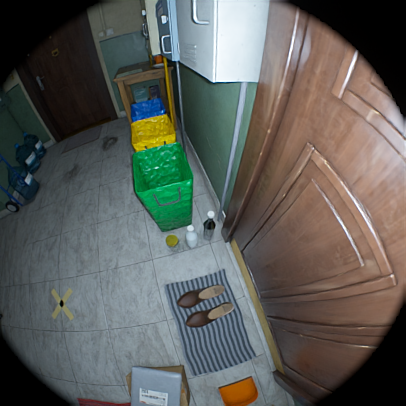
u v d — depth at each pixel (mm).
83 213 1224
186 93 1100
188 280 943
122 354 703
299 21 122
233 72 305
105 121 2042
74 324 773
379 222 156
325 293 286
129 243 1085
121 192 1319
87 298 878
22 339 614
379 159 135
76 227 1157
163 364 684
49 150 1835
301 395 311
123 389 569
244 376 623
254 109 370
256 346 720
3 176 1136
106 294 901
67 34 837
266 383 577
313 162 274
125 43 1199
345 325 221
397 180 113
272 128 346
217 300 878
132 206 1242
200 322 780
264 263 602
